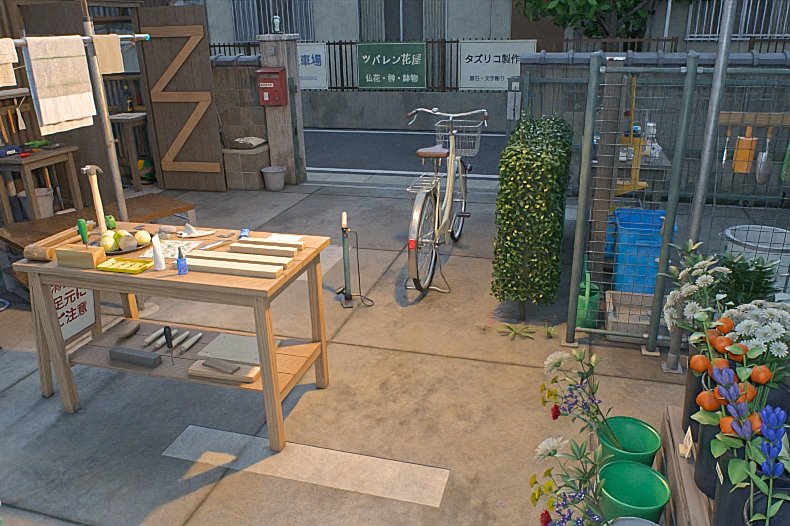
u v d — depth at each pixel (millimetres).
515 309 3789
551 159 3196
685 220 5394
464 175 4706
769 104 5445
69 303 2962
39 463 2512
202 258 2521
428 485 2355
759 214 5519
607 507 1824
